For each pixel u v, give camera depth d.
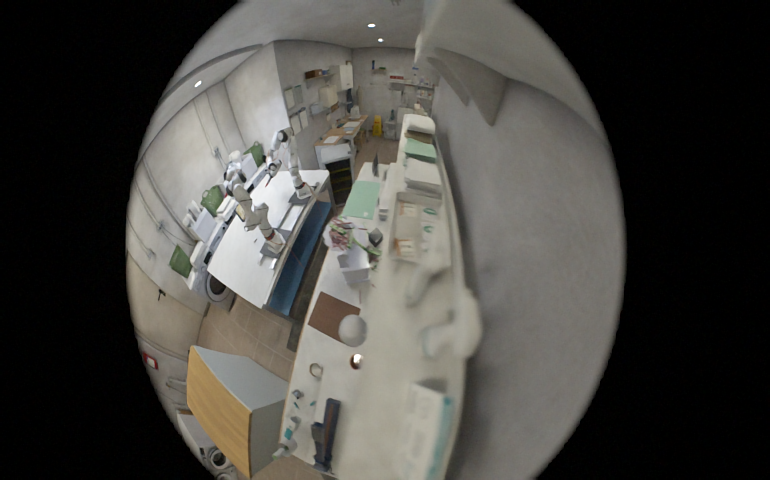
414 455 0.149
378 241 1.123
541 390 0.079
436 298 0.377
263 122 1.650
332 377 0.729
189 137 0.719
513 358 0.167
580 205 0.067
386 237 0.472
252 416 0.486
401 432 0.218
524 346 0.151
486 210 0.352
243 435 0.354
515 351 0.169
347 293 0.993
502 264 0.265
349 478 0.147
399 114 3.490
